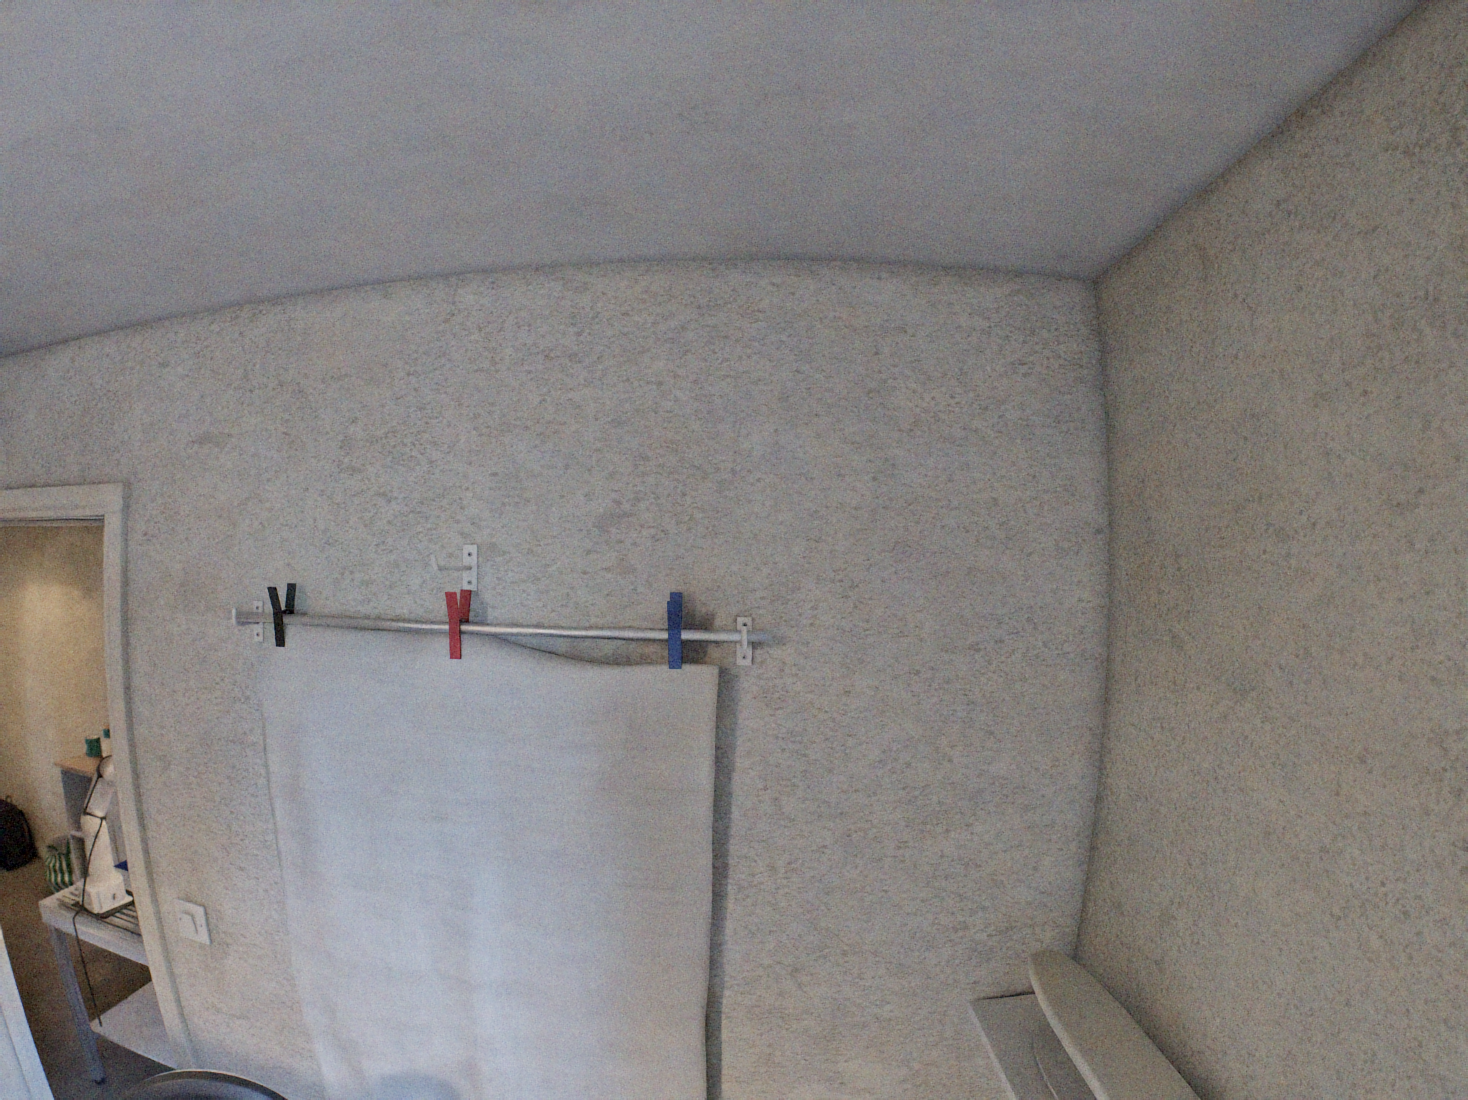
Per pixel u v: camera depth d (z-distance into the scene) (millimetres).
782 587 927
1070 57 458
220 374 973
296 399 964
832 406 929
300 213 711
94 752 2376
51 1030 1496
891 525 923
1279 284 518
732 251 910
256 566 962
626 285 944
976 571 917
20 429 998
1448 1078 256
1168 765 723
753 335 935
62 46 336
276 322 969
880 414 926
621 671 875
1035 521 914
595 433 942
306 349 965
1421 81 300
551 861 873
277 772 905
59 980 1771
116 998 1803
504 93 540
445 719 891
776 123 604
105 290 816
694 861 879
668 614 859
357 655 905
